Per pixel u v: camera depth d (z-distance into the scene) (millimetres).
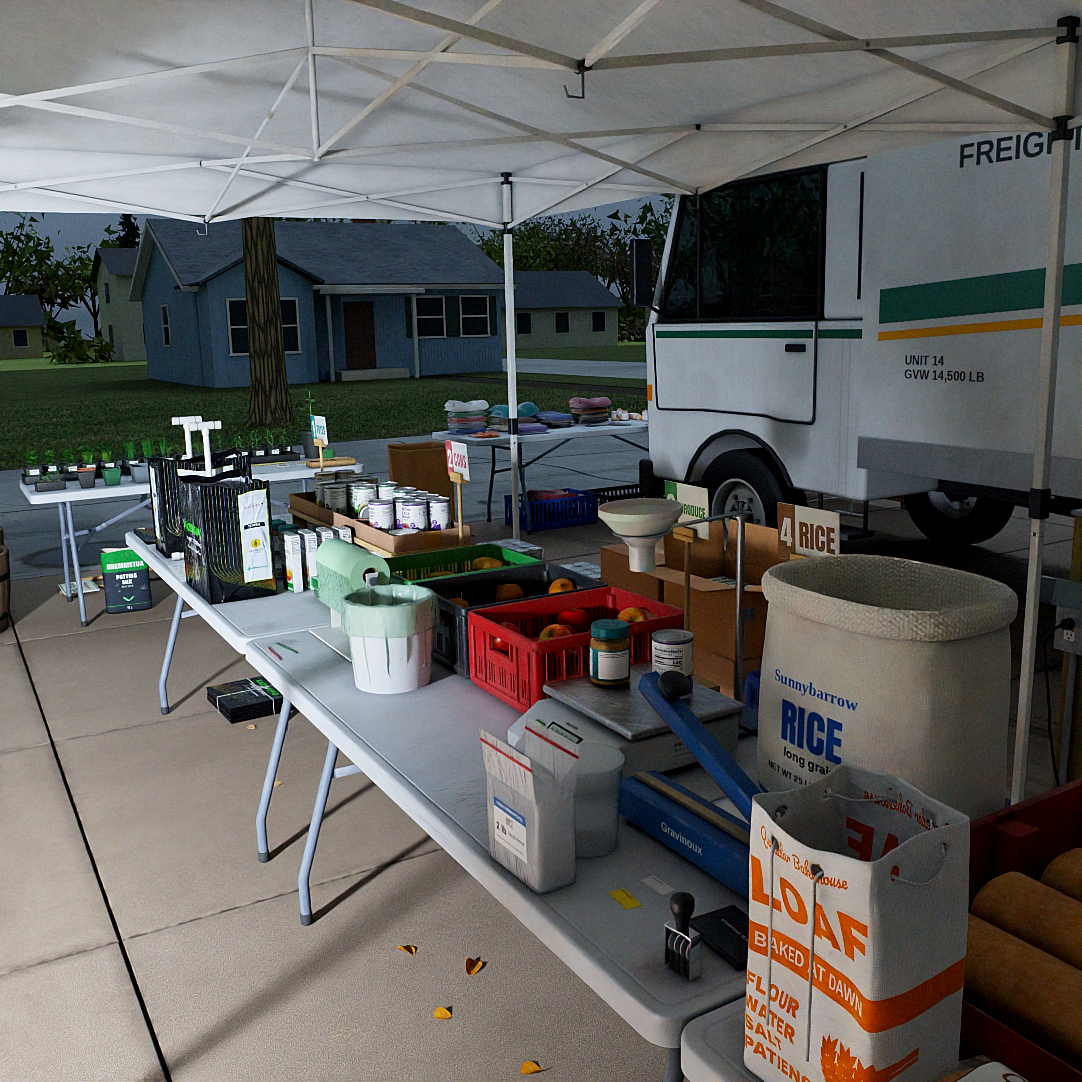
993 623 1455
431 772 1912
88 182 4302
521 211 5175
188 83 3967
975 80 2939
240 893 2919
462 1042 2286
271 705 4267
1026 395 4176
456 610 2393
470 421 7869
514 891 1507
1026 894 1245
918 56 3070
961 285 4373
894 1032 971
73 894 2926
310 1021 2366
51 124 4037
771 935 1037
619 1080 2157
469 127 4764
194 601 3220
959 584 1642
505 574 2743
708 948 1352
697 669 3802
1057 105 2693
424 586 2631
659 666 1939
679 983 1281
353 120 2955
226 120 4253
